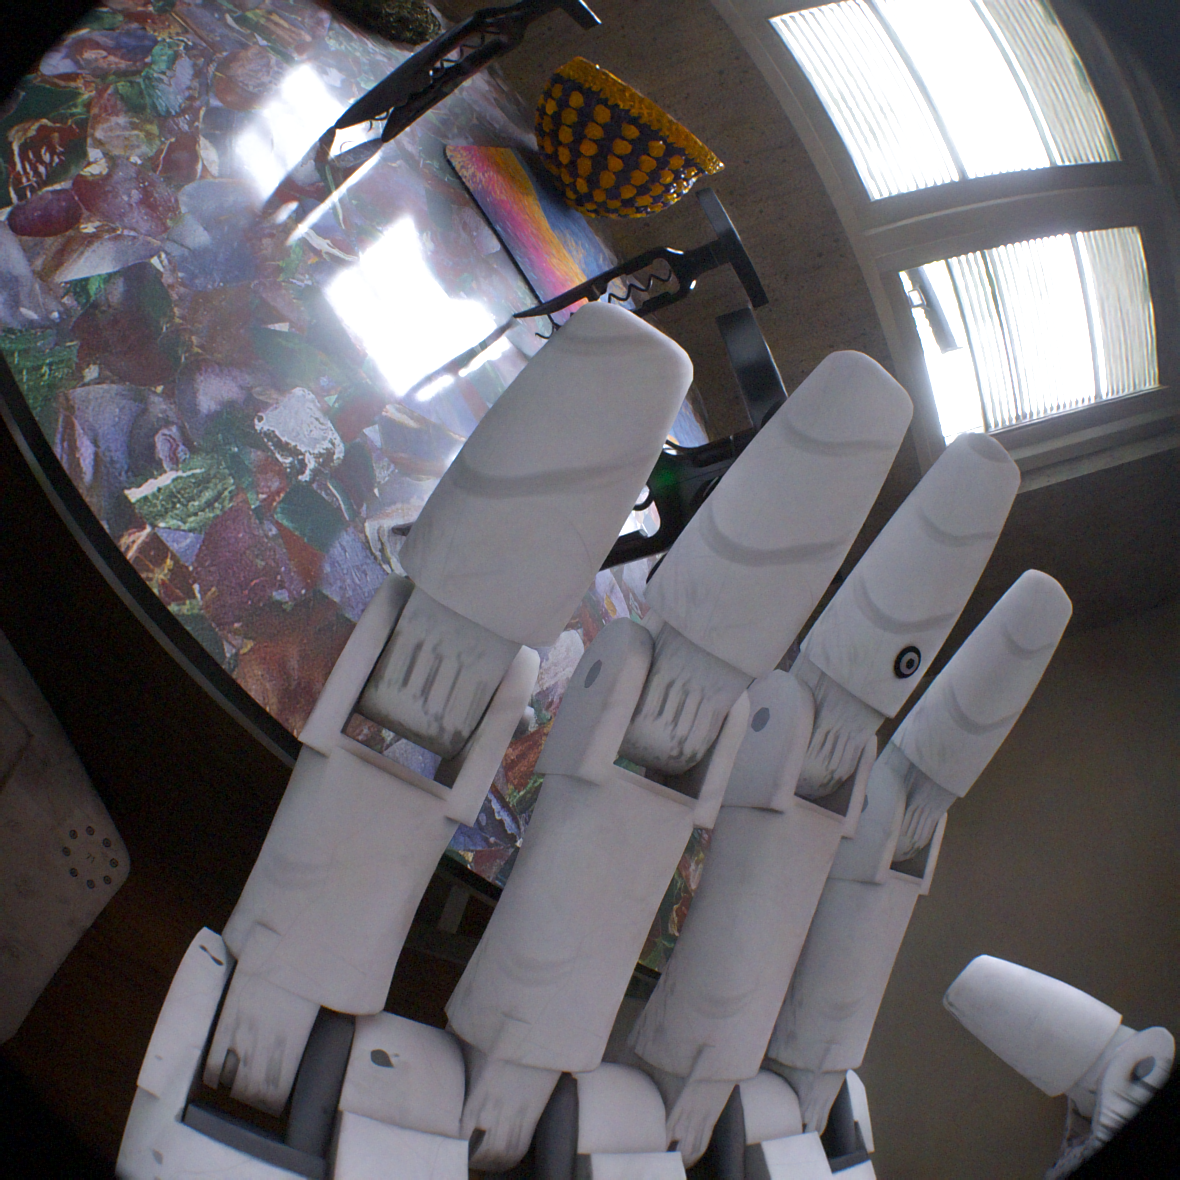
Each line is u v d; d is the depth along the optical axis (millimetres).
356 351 224
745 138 667
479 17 170
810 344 901
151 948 507
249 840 759
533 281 393
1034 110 476
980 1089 498
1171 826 600
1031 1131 313
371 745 189
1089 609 1073
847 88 619
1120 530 895
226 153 156
